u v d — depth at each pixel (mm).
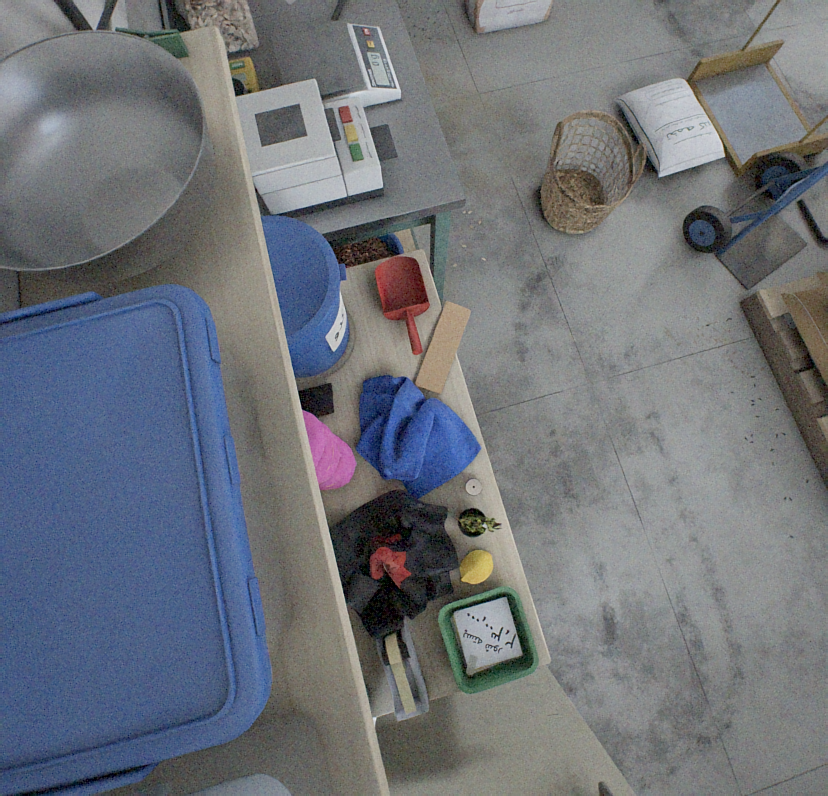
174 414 233
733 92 2045
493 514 852
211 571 213
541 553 1609
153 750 198
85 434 231
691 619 1555
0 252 325
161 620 210
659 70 2112
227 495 225
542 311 1825
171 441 230
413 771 782
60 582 214
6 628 209
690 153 1878
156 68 347
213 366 243
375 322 943
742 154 1965
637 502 1649
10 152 358
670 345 1790
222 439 233
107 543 218
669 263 1874
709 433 1707
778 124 2003
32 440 230
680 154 1870
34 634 208
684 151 1867
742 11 2199
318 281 701
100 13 678
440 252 1203
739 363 1772
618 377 1760
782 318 1709
